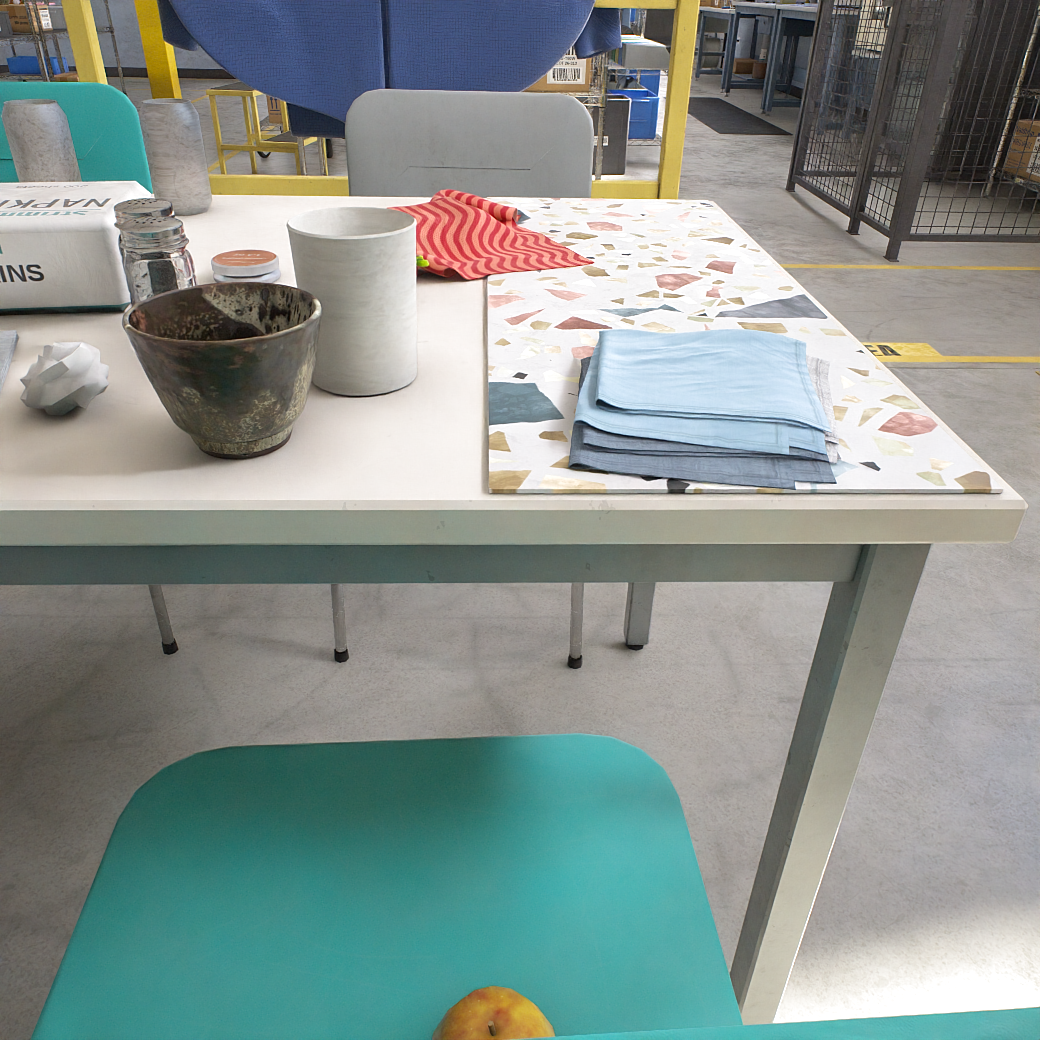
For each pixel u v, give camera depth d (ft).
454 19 6.607
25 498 1.542
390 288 1.834
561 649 4.915
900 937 3.458
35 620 5.044
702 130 22.897
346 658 4.791
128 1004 1.723
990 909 3.571
